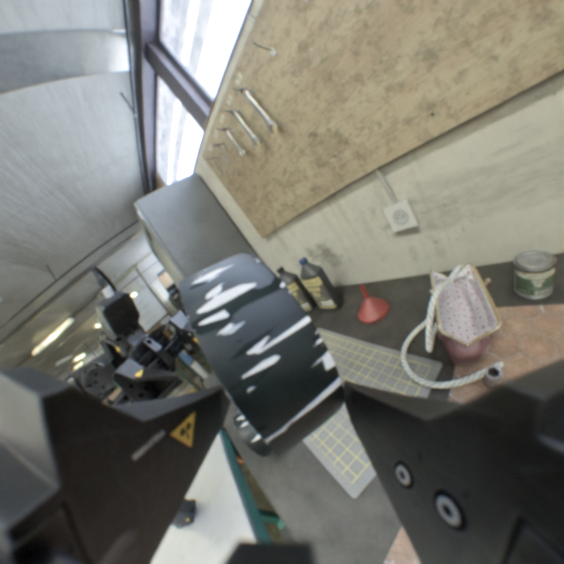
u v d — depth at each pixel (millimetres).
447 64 163
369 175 469
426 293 445
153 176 2126
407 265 565
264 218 888
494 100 152
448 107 212
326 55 271
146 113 1137
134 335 201
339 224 667
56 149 815
